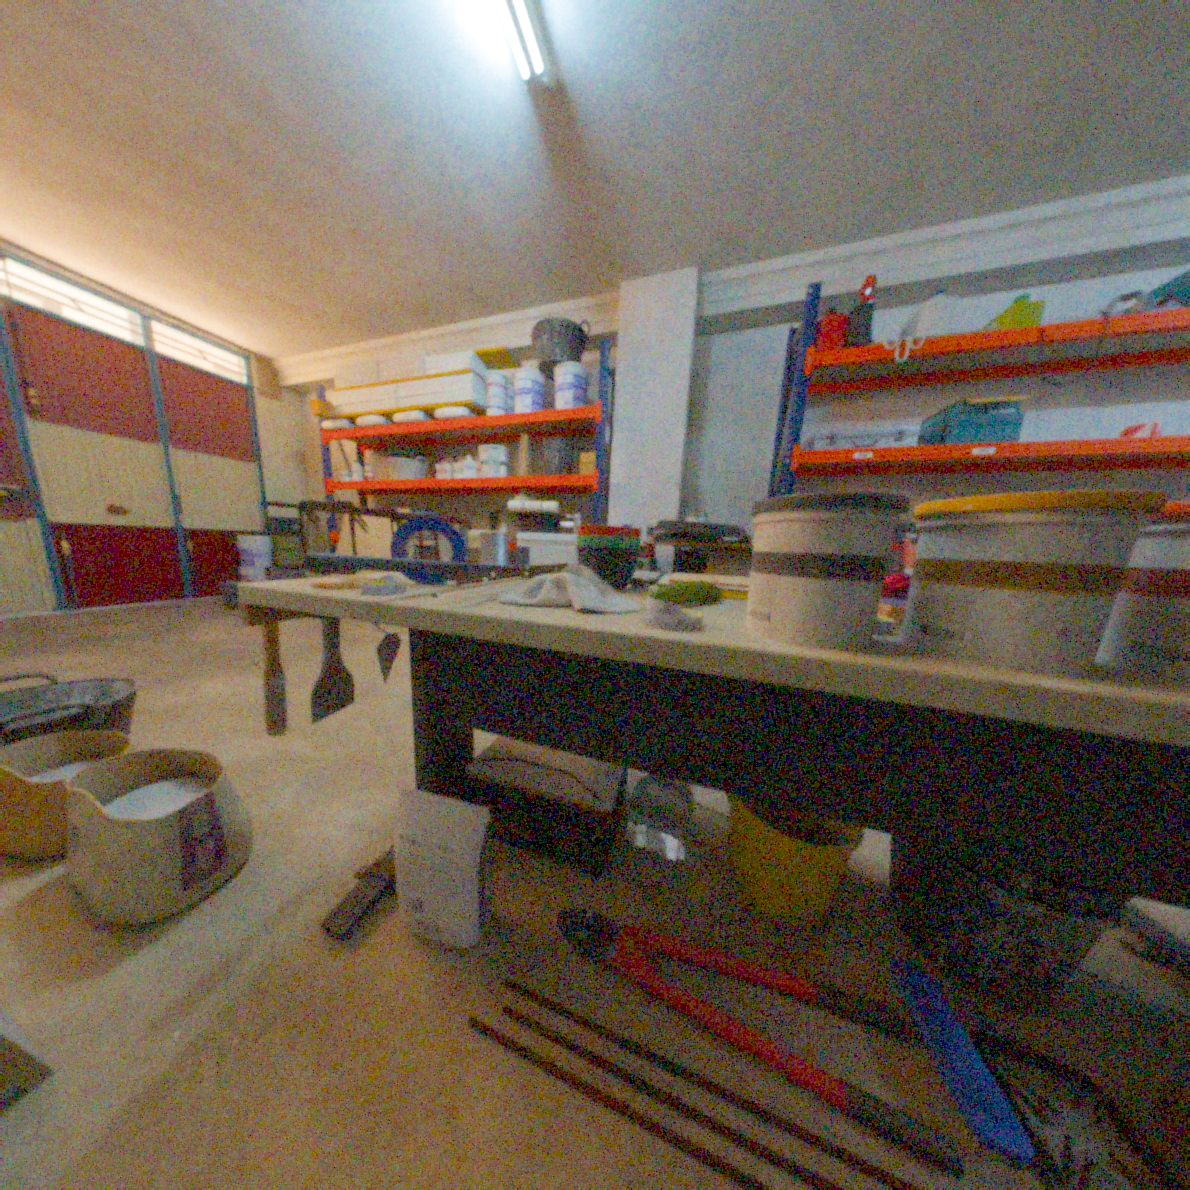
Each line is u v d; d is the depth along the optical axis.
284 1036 0.500
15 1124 0.417
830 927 0.679
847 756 0.521
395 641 0.833
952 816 0.488
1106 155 1.626
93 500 2.880
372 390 3.192
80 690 1.149
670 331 2.474
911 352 1.954
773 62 1.366
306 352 3.708
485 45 1.354
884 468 2.372
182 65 1.452
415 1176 0.395
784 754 0.551
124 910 0.603
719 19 1.262
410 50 1.377
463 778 0.946
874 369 2.219
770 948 0.639
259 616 0.546
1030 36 1.270
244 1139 0.414
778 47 1.325
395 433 3.235
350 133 1.671
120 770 0.755
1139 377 2.024
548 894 0.719
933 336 1.912
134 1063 0.469
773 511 0.315
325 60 1.417
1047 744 0.443
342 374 3.304
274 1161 0.400
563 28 1.301
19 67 1.481
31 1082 0.442
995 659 0.264
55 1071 0.459
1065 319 2.086
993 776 0.466
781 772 0.556
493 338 3.068
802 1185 0.400
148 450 3.142
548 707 0.685
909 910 0.655
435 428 3.066
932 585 0.298
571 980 0.579
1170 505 0.252
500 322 2.973
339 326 3.220
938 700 0.251
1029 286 2.115
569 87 1.468
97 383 2.850
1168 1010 0.574
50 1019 0.507
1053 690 0.230
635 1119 0.436
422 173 1.839
